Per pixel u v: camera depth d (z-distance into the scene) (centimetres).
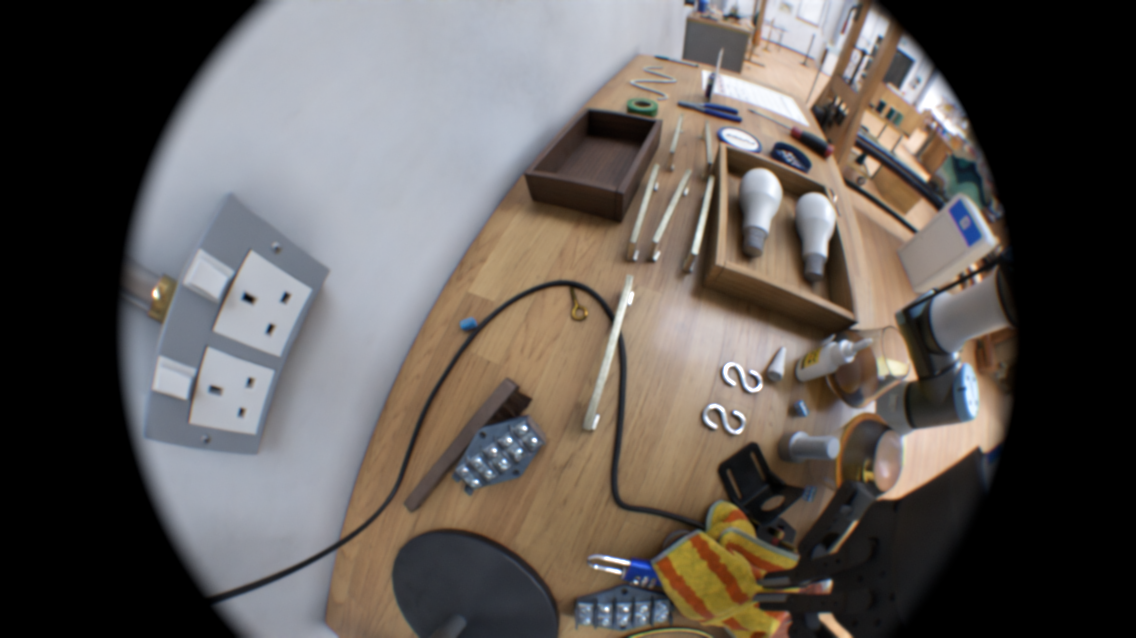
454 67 17.3
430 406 25.5
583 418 23.5
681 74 48.9
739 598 10.8
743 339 24.0
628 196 28.5
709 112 38.8
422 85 15.8
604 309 27.0
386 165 17.3
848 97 66.1
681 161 34.1
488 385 25.7
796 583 8.3
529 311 27.9
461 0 12.3
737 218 28.7
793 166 30.5
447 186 25.1
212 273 5.5
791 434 18.8
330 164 12.7
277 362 10.8
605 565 18.3
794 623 5.9
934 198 63.5
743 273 21.8
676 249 28.6
